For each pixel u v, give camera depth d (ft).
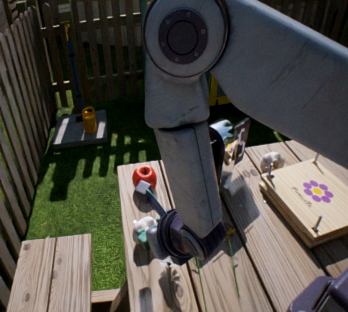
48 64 7.813
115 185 5.775
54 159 6.742
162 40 0.648
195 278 1.729
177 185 0.960
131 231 2.087
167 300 1.645
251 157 2.548
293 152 2.532
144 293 1.699
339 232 1.762
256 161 2.494
